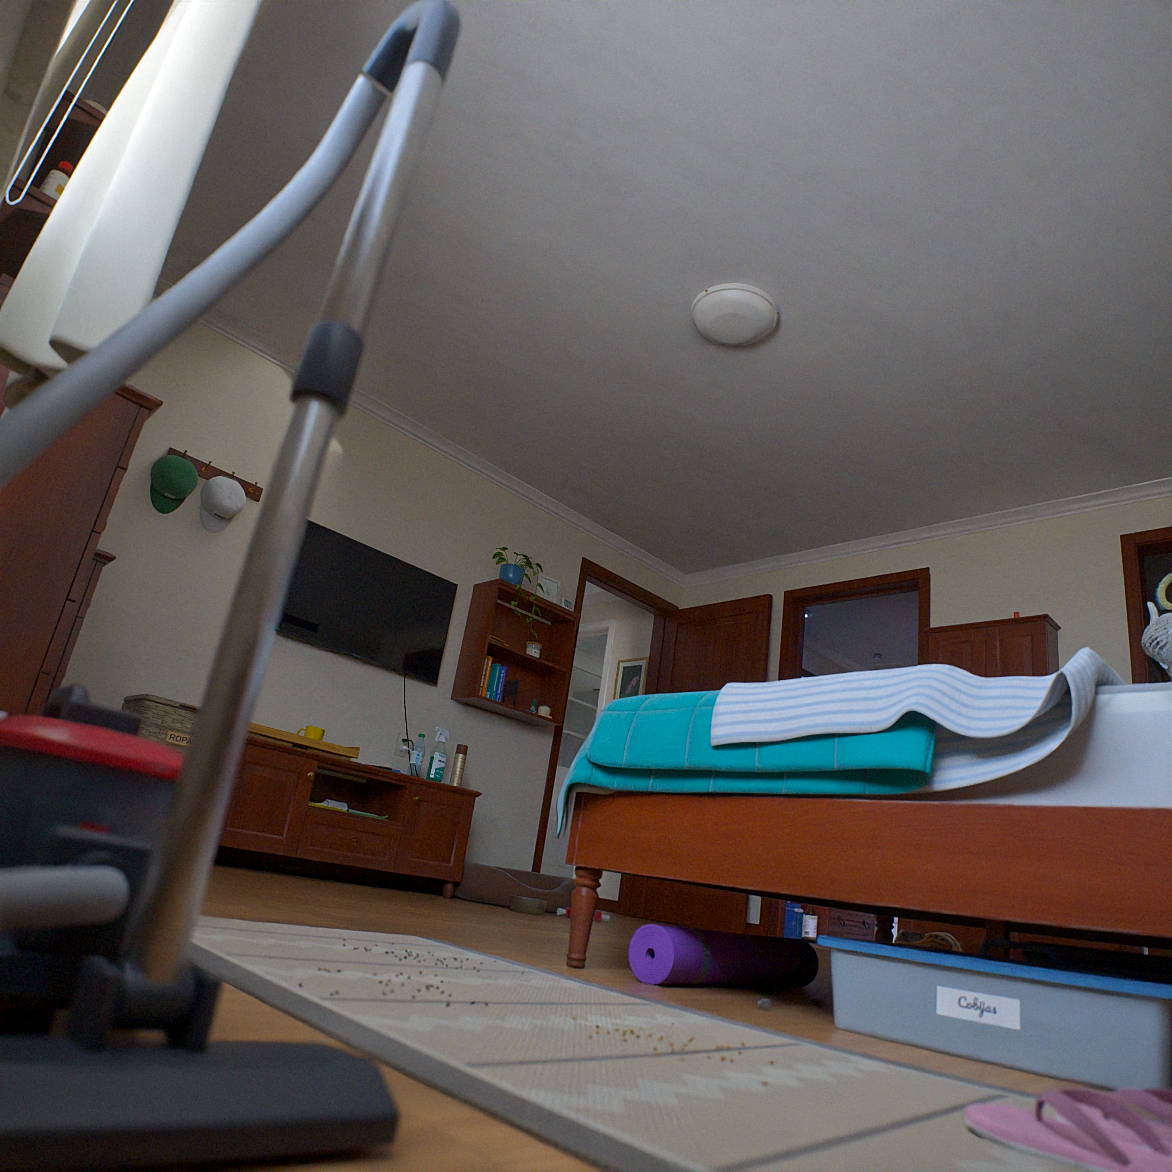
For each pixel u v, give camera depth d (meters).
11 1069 0.355
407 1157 0.458
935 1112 0.741
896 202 2.532
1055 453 3.683
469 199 2.797
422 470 4.373
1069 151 2.251
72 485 1.566
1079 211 2.437
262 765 3.131
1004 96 2.133
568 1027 0.925
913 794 1.262
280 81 2.435
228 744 0.489
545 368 3.690
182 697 3.336
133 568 3.270
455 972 1.236
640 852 1.563
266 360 3.816
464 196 2.788
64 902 0.450
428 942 1.603
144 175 1.116
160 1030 0.441
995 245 2.623
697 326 3.172
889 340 3.153
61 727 0.574
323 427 0.567
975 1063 1.100
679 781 1.546
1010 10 1.916
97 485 1.600
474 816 4.290
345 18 2.210
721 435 3.999
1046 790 1.125
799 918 5.165
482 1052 0.732
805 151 2.411
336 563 3.866
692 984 1.598
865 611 5.475
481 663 4.198
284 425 3.838
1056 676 1.072
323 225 3.017
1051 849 1.062
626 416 3.968
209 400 3.593
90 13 1.385
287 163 2.749
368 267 0.610
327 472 3.966
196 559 3.458
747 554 5.300
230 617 0.513
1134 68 1.988
